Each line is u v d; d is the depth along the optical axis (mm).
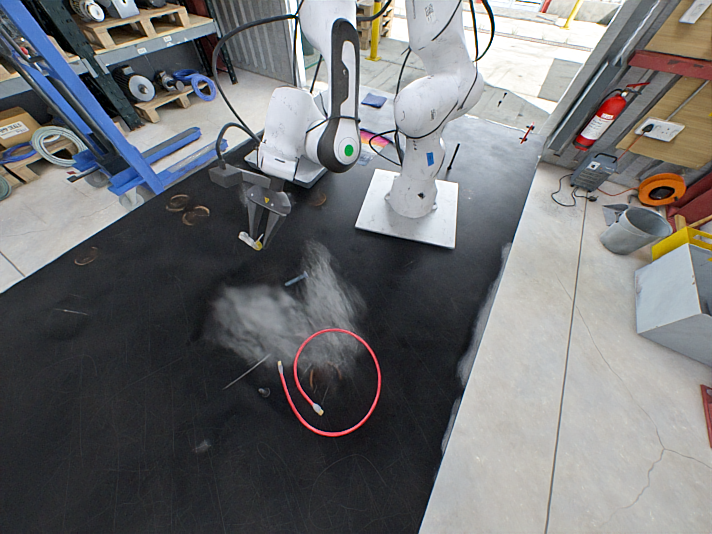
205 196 897
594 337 1536
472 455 1200
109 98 2513
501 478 1154
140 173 1971
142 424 509
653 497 1124
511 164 1032
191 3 3151
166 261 735
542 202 2225
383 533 426
